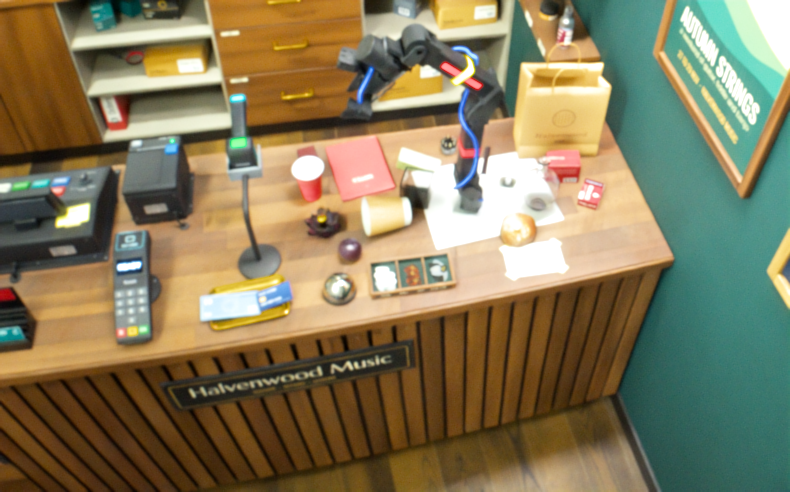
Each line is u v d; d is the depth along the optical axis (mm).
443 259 1772
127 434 1540
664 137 1934
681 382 2004
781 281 1452
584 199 2003
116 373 1375
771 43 1420
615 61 2191
